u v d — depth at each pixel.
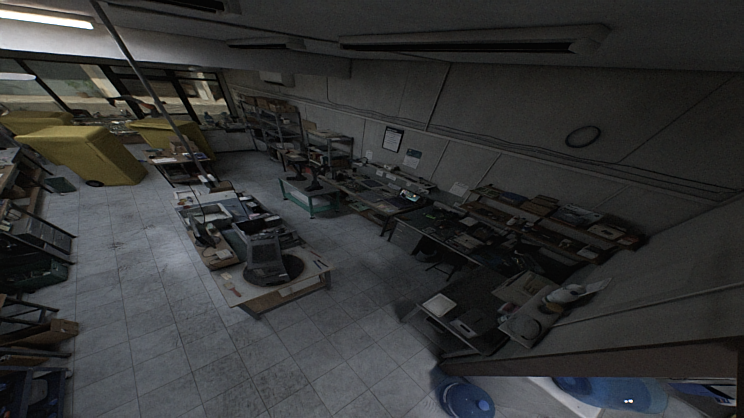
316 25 1.037
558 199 2.102
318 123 4.261
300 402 1.669
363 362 1.937
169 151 4.303
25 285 2.194
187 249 2.911
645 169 1.609
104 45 1.858
